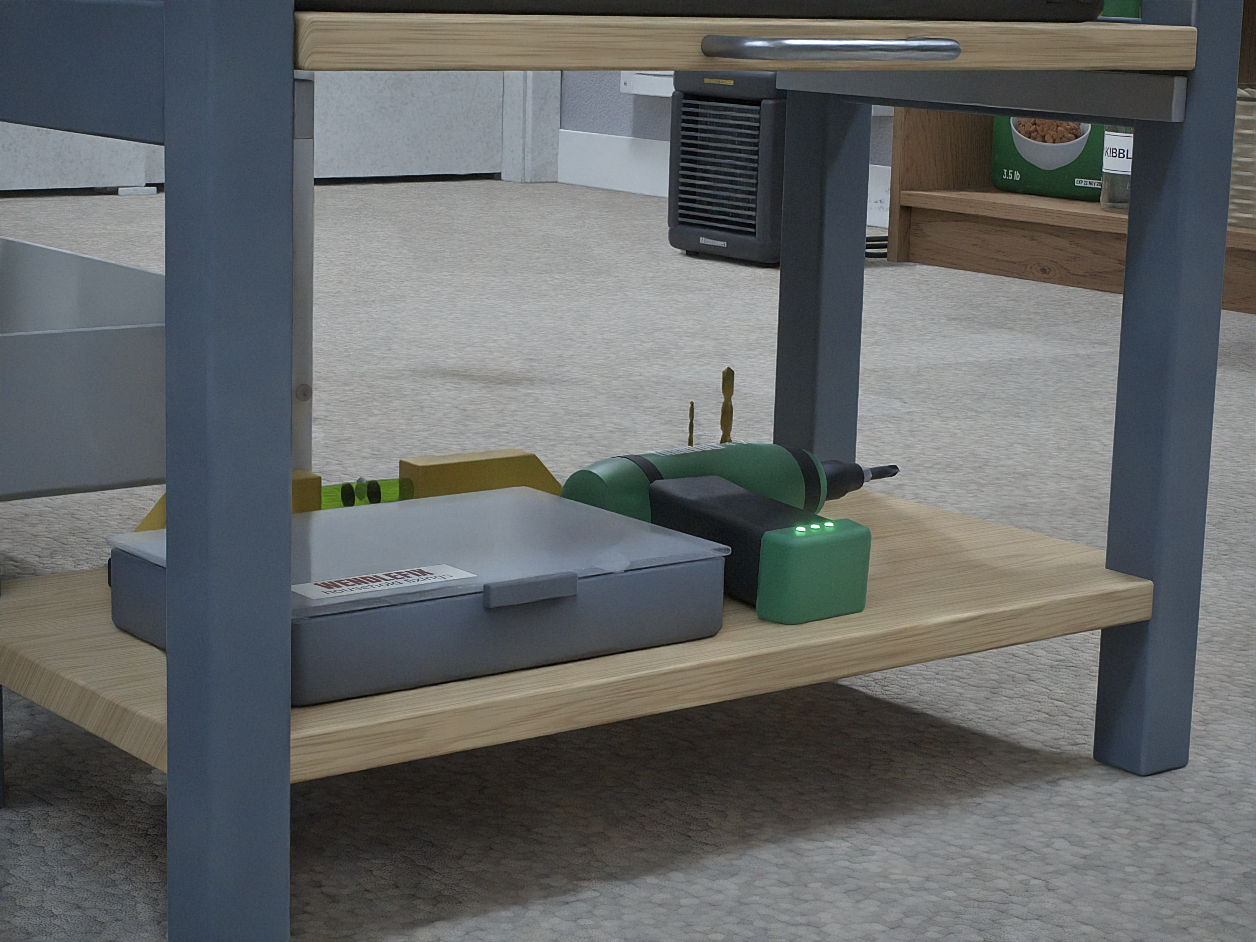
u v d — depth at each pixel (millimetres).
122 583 1008
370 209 3683
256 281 850
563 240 3352
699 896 1006
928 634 1073
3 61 960
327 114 4013
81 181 3740
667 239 3402
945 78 1216
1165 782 1167
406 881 1013
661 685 989
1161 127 1128
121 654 984
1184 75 1115
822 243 1307
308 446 1287
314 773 899
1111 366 2409
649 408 2106
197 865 884
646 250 3264
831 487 1227
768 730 1228
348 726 905
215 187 835
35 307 1570
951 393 2227
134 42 879
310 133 856
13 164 3672
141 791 1112
